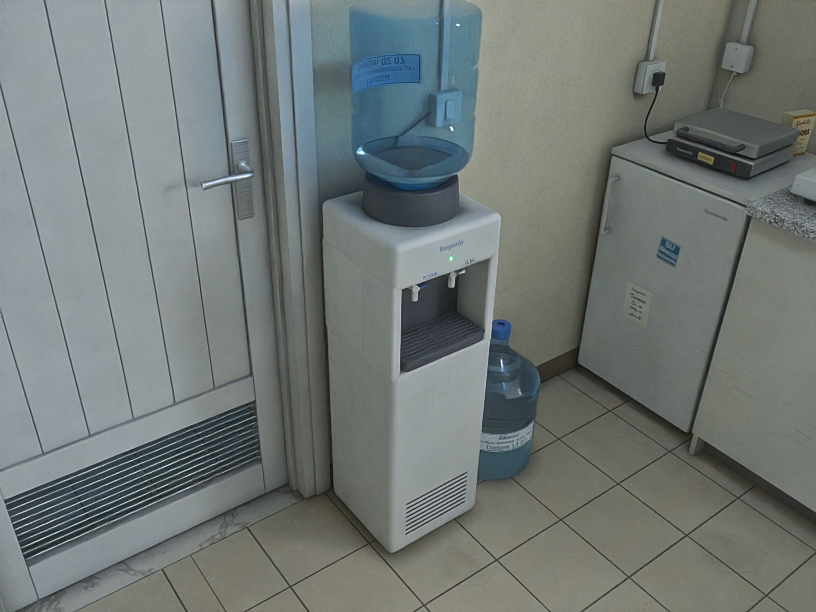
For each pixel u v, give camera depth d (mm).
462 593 2035
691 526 2247
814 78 2361
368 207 1735
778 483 2238
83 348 1757
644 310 2497
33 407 1747
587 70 2226
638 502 2323
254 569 2087
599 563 2127
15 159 1495
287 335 2037
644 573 2102
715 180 2196
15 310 1625
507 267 2402
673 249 2332
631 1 2209
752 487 2388
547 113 2205
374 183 1707
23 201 1538
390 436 1896
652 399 2587
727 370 2262
